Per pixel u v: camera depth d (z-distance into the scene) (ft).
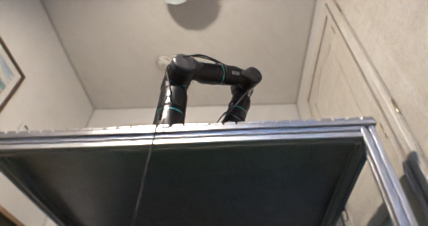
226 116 4.392
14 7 6.233
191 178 4.164
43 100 7.208
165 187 4.338
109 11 7.374
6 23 5.997
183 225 5.256
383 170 2.917
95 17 7.491
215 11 7.345
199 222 5.168
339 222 5.776
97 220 5.136
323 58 6.702
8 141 3.539
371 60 4.388
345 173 3.935
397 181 2.820
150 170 4.022
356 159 3.546
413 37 3.319
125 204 4.710
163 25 7.629
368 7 4.430
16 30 6.294
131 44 8.042
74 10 7.356
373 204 4.430
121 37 7.893
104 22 7.588
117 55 8.301
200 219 5.084
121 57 8.347
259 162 3.877
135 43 8.018
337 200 4.262
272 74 8.730
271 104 9.596
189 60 4.361
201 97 9.409
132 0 7.169
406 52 3.476
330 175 4.079
